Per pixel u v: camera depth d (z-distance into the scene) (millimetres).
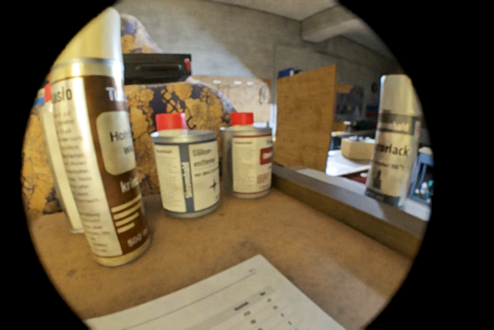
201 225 239
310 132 1102
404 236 157
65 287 135
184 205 249
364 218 200
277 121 1389
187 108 468
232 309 112
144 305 114
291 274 158
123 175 158
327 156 1011
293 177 323
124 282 151
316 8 2309
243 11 2443
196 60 2435
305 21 2720
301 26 2828
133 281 152
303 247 191
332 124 957
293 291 123
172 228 234
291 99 1208
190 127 479
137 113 448
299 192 295
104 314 118
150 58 525
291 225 232
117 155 150
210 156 248
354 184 353
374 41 3102
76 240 205
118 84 144
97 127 133
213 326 101
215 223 242
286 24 2741
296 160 1257
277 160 1462
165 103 450
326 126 984
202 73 2518
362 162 1345
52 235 210
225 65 2601
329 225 227
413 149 212
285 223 237
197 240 209
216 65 2555
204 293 125
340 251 180
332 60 3288
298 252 184
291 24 2771
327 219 241
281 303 115
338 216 234
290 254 182
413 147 211
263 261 154
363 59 3605
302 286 144
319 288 140
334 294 133
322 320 100
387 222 175
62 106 119
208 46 2434
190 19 2236
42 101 373
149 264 173
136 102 443
